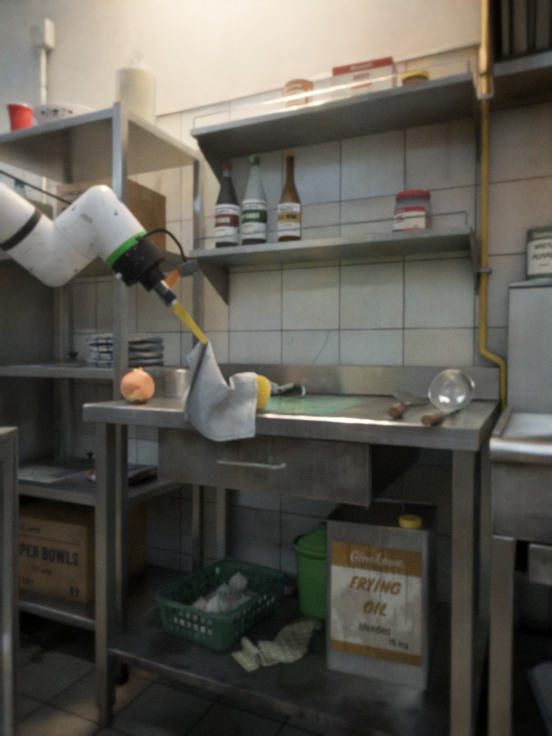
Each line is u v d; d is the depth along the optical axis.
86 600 1.644
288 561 1.785
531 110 1.459
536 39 1.333
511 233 1.485
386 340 1.636
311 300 1.737
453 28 1.541
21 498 2.009
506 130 1.486
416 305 1.596
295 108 1.507
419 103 1.435
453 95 1.390
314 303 1.733
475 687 1.180
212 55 1.879
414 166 1.593
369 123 1.561
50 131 1.587
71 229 1.053
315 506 1.742
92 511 1.788
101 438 1.320
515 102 1.476
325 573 1.462
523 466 0.905
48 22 2.160
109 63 2.074
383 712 1.096
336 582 1.235
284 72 1.765
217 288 1.806
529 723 1.080
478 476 1.530
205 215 1.901
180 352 1.955
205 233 1.902
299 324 1.756
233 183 1.852
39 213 1.052
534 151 1.458
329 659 1.245
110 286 2.088
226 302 1.859
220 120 1.870
